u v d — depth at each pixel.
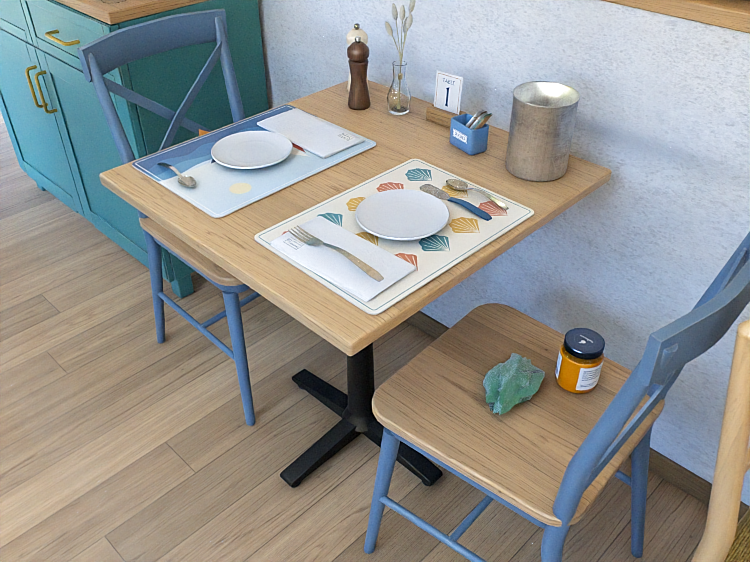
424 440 1.198
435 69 1.642
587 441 0.960
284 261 1.124
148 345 2.067
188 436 1.794
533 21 1.406
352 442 1.776
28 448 1.766
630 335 1.579
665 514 1.606
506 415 1.242
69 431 1.809
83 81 1.943
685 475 1.628
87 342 2.078
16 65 2.281
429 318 2.062
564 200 1.270
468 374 1.323
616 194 1.445
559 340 1.397
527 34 1.429
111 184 1.333
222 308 2.201
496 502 1.633
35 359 2.022
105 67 1.610
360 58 1.515
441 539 1.331
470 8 1.499
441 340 1.398
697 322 0.805
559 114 1.240
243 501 1.639
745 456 0.810
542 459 1.165
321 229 1.178
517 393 1.246
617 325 1.592
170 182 1.320
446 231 1.183
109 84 1.620
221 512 1.616
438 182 1.315
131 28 1.640
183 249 1.655
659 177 1.361
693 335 0.818
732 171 1.256
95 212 2.362
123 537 1.566
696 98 1.245
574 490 1.025
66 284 2.303
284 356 2.027
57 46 1.974
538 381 1.269
